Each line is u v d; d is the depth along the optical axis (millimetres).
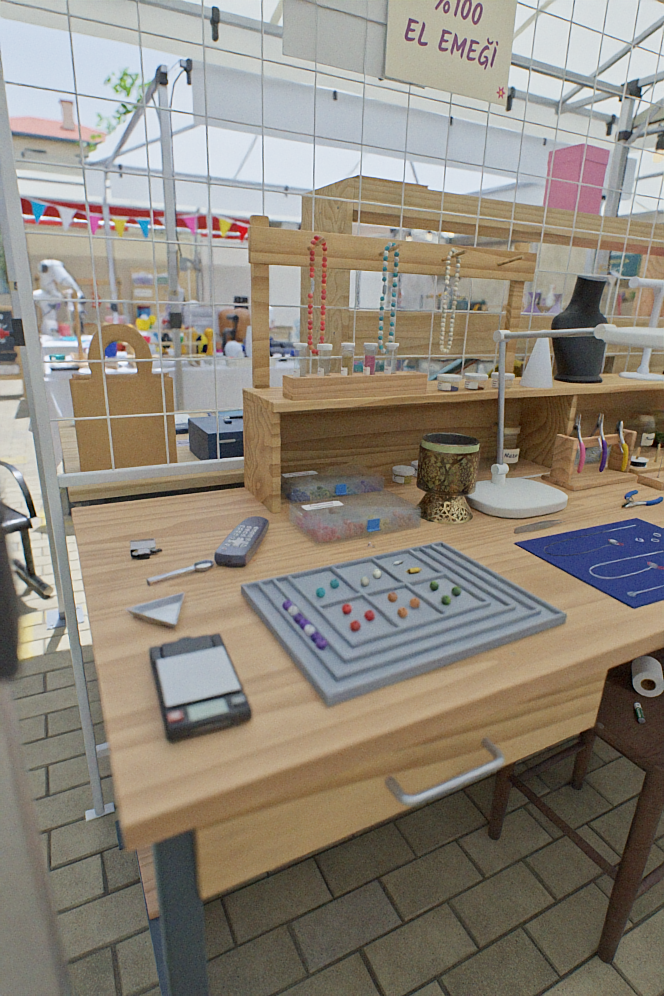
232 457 1244
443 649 604
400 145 2957
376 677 544
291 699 531
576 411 1488
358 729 496
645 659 1017
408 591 724
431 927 1043
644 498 1139
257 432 1008
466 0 1055
